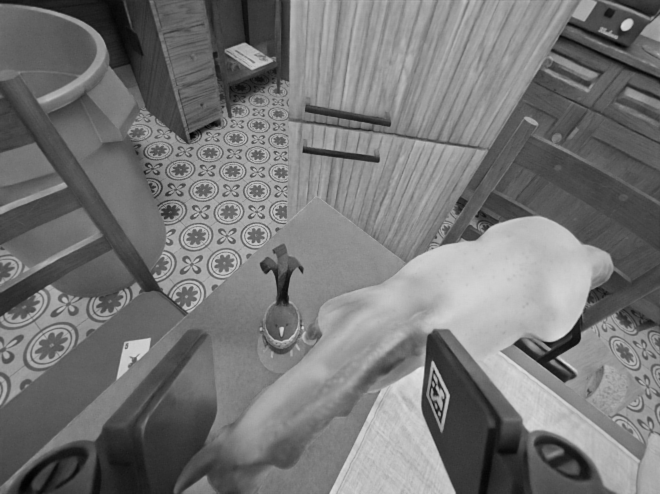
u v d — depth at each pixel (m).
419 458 0.307
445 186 0.818
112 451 0.057
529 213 0.604
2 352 0.926
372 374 0.086
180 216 1.346
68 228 0.807
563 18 0.523
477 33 0.535
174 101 1.458
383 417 0.323
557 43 1.043
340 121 0.655
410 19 0.514
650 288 0.513
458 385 0.076
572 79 1.075
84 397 0.523
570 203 1.291
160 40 1.245
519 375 0.381
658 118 0.993
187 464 0.074
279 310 0.262
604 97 1.043
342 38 0.532
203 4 1.321
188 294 1.143
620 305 0.555
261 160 1.666
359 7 0.498
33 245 0.802
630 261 1.270
